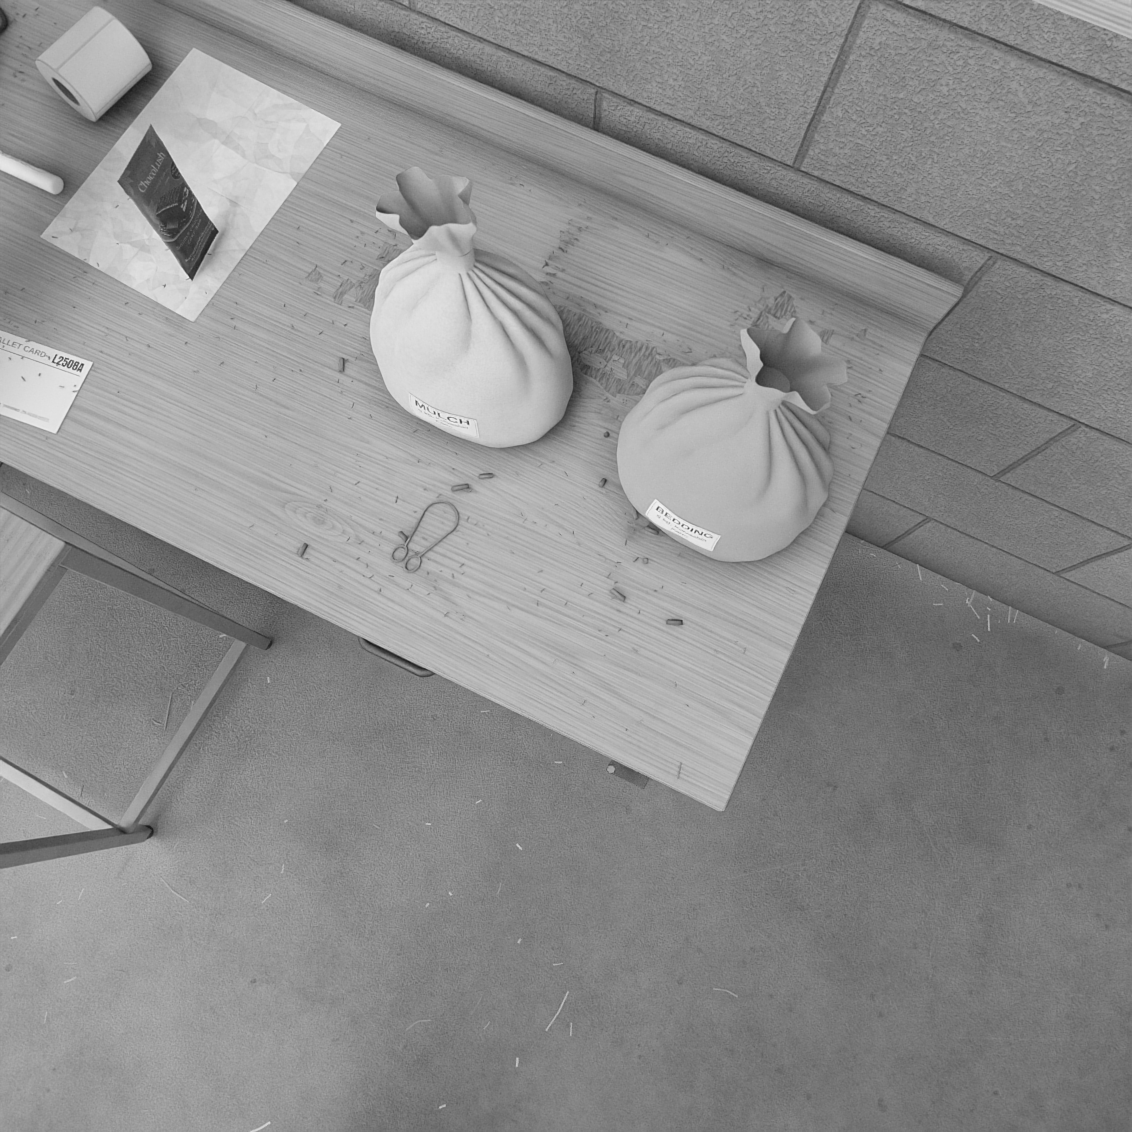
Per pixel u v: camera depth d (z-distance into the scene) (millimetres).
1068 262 1008
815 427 869
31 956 1783
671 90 1040
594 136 1110
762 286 1165
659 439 915
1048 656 1945
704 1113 1733
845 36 875
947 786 1879
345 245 1172
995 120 886
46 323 1141
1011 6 777
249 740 1884
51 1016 1759
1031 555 1701
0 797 1852
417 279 872
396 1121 1724
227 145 1203
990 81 850
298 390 1124
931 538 1832
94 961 1782
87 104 1154
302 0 1187
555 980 1784
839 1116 1735
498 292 873
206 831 1841
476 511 1091
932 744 1899
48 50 1136
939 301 1089
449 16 1092
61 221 1174
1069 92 824
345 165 1199
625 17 974
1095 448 1303
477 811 1857
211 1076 1738
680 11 935
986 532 1698
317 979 1780
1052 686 1930
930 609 1965
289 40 1196
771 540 979
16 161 1169
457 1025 1764
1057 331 1117
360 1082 1738
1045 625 1960
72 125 1208
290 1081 1737
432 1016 1767
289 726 1892
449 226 758
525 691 1042
